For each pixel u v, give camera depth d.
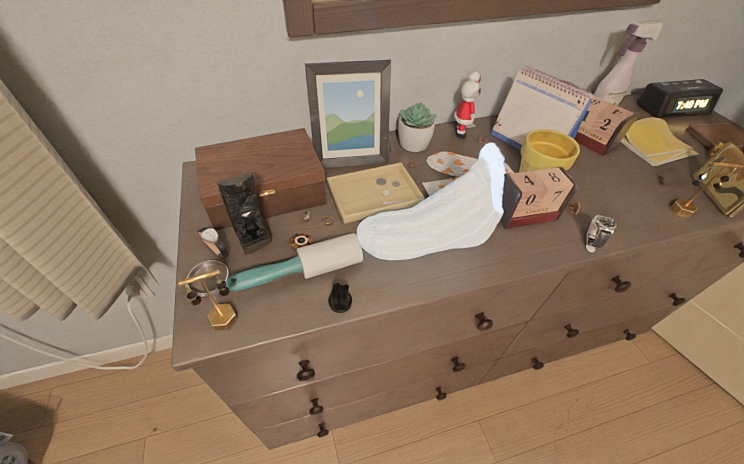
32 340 1.118
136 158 0.773
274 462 1.126
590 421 1.221
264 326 0.544
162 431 1.177
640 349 1.392
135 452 1.137
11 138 0.577
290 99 0.771
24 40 0.574
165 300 1.155
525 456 1.150
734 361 1.224
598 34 0.867
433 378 0.973
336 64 0.667
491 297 0.667
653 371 1.337
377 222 0.600
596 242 0.622
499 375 1.168
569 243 0.663
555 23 0.814
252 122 0.786
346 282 0.598
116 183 0.803
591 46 0.888
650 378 1.320
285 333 0.537
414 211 0.607
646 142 0.861
